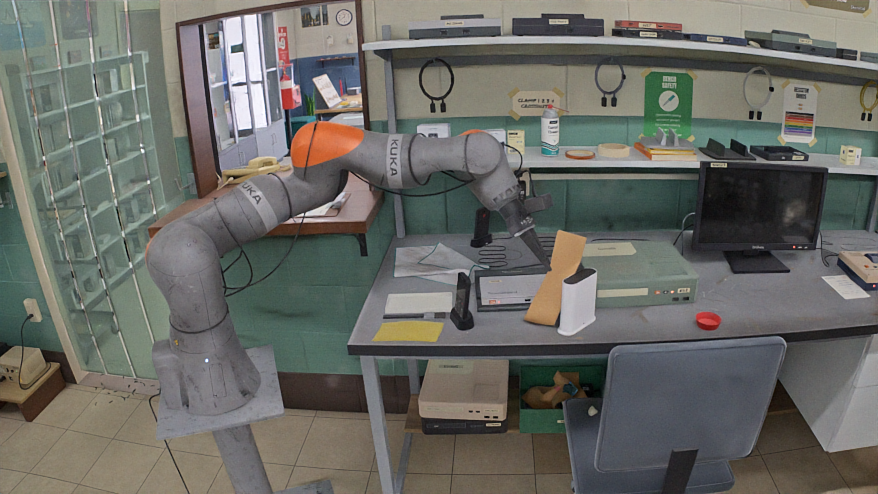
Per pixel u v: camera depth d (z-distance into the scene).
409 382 2.160
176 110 1.788
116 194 3.414
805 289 1.378
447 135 1.650
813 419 1.498
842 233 1.744
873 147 1.643
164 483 1.806
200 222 1.206
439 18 1.626
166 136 4.548
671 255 1.465
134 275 3.632
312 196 1.335
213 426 1.180
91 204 3.242
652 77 1.643
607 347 1.231
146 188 3.994
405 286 1.543
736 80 1.618
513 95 1.702
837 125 1.631
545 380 2.070
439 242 1.784
